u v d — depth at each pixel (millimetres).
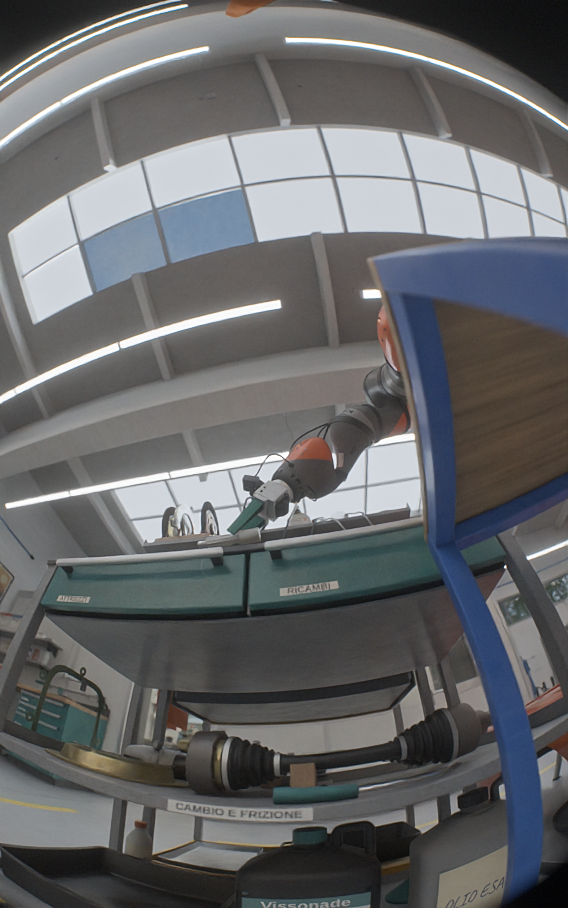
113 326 3337
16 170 1621
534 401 245
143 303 3016
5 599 3643
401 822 498
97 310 3189
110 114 1392
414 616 437
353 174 2185
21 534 4342
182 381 3019
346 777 467
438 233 2504
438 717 286
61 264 2841
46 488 4974
